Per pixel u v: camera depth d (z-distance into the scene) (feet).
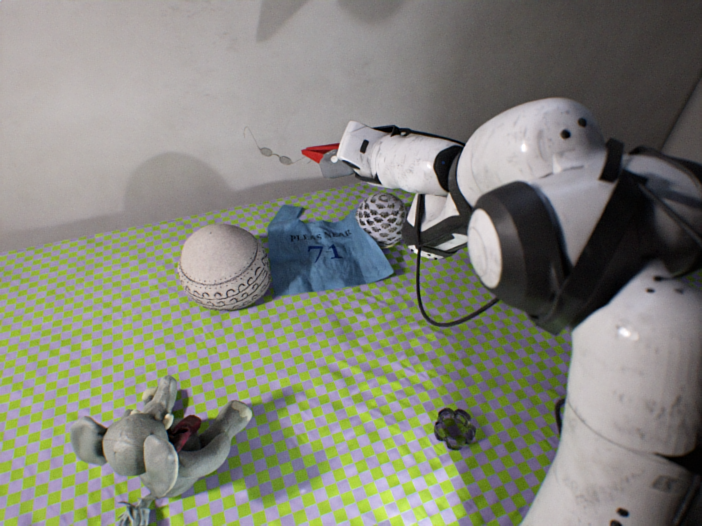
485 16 4.527
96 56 3.575
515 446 2.872
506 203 1.177
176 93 3.974
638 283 1.108
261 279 3.568
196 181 4.599
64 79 3.599
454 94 5.010
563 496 1.332
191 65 3.867
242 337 3.419
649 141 6.797
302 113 4.522
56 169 4.033
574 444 1.264
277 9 3.817
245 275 3.427
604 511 1.224
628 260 1.136
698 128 6.451
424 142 2.202
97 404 2.992
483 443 2.881
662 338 1.004
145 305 3.614
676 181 1.185
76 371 3.165
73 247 4.073
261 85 4.193
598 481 1.211
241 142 4.495
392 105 4.825
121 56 3.637
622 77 5.736
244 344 3.374
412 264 4.045
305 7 3.884
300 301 3.694
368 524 2.526
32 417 2.912
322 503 2.598
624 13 5.096
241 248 3.449
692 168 1.213
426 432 2.923
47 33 3.364
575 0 4.765
